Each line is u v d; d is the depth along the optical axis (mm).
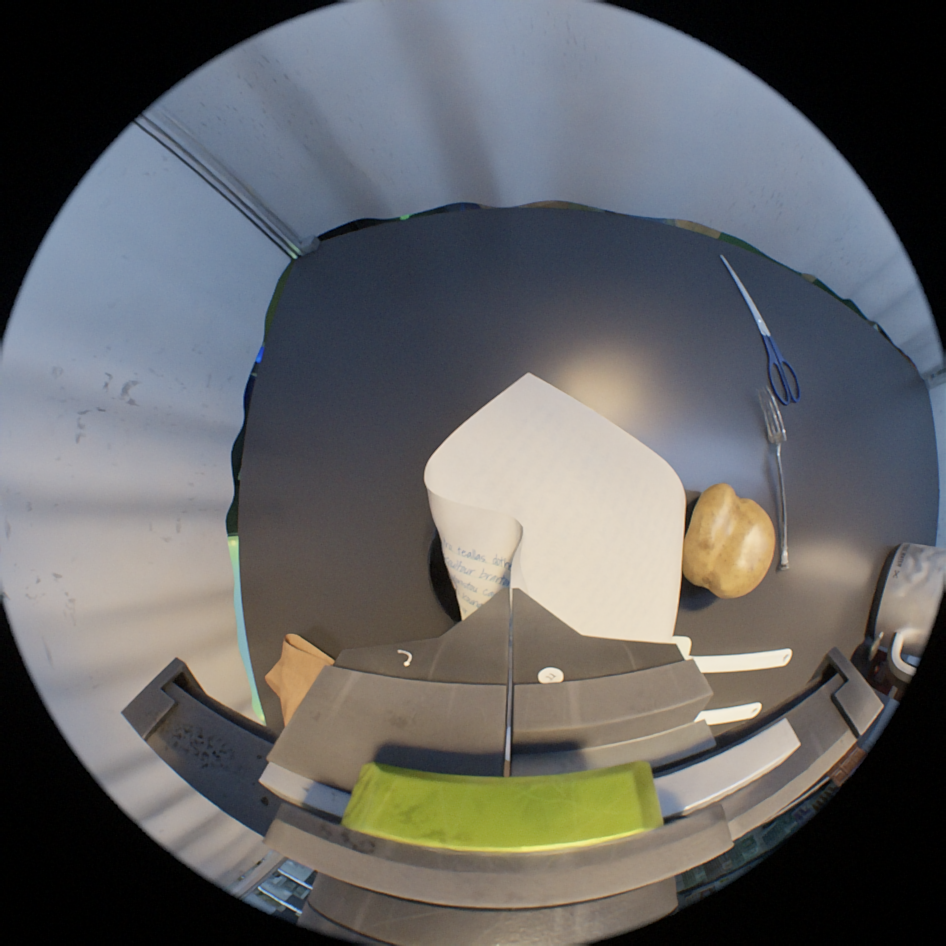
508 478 153
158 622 172
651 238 234
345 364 280
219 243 205
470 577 138
